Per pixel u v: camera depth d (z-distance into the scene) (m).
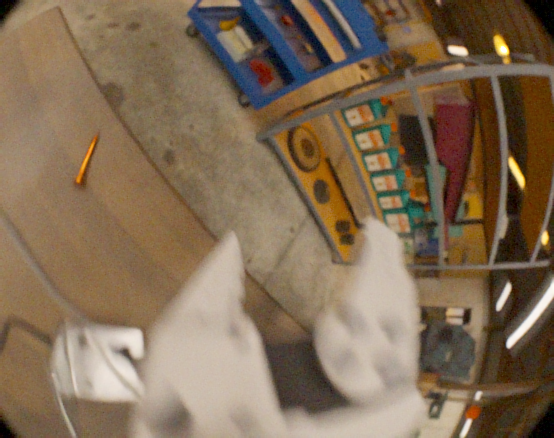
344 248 1.680
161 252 0.114
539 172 0.445
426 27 3.908
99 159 0.089
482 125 0.713
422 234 1.174
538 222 0.511
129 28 0.620
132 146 0.102
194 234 0.130
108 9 0.482
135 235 0.104
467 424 1.427
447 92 3.380
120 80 0.662
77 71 0.068
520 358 1.698
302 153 1.292
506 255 3.896
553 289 0.730
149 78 0.764
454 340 1.343
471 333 3.408
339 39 0.593
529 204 0.630
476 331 3.335
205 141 0.999
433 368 1.287
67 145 0.073
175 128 0.884
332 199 1.575
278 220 1.333
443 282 5.154
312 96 1.726
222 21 0.886
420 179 5.601
